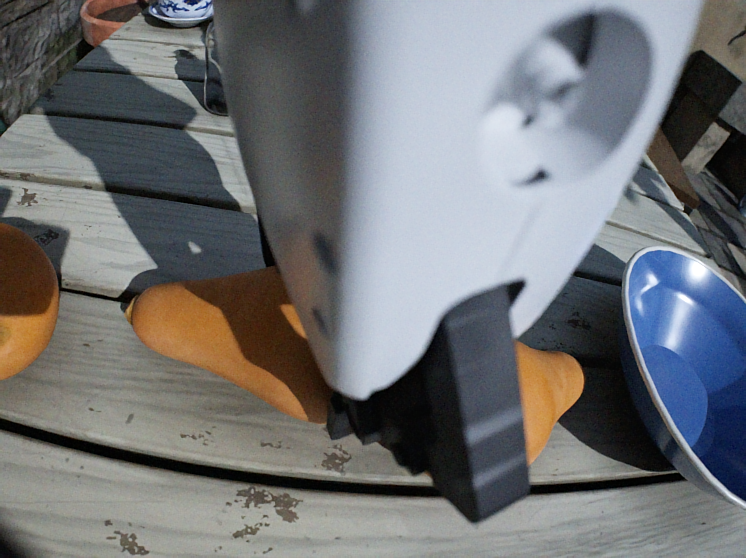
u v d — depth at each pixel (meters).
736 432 0.220
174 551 0.138
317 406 0.148
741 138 2.767
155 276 0.211
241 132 0.071
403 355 0.066
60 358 0.171
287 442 0.178
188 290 0.168
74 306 0.188
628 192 0.413
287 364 0.144
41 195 0.223
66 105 0.282
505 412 0.067
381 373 0.070
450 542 0.165
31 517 0.127
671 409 0.232
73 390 0.164
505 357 0.065
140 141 0.273
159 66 0.343
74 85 0.301
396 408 0.100
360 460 0.180
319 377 0.142
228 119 0.310
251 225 0.249
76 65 0.321
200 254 0.227
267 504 0.159
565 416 0.219
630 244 0.347
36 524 0.126
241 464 0.167
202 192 0.256
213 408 0.178
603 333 0.266
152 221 0.233
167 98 0.312
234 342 0.153
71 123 0.270
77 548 0.127
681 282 0.264
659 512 0.191
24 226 0.207
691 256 0.259
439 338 0.064
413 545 0.161
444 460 0.076
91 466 0.148
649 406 0.177
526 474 0.070
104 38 1.046
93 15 1.157
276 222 0.067
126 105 0.296
